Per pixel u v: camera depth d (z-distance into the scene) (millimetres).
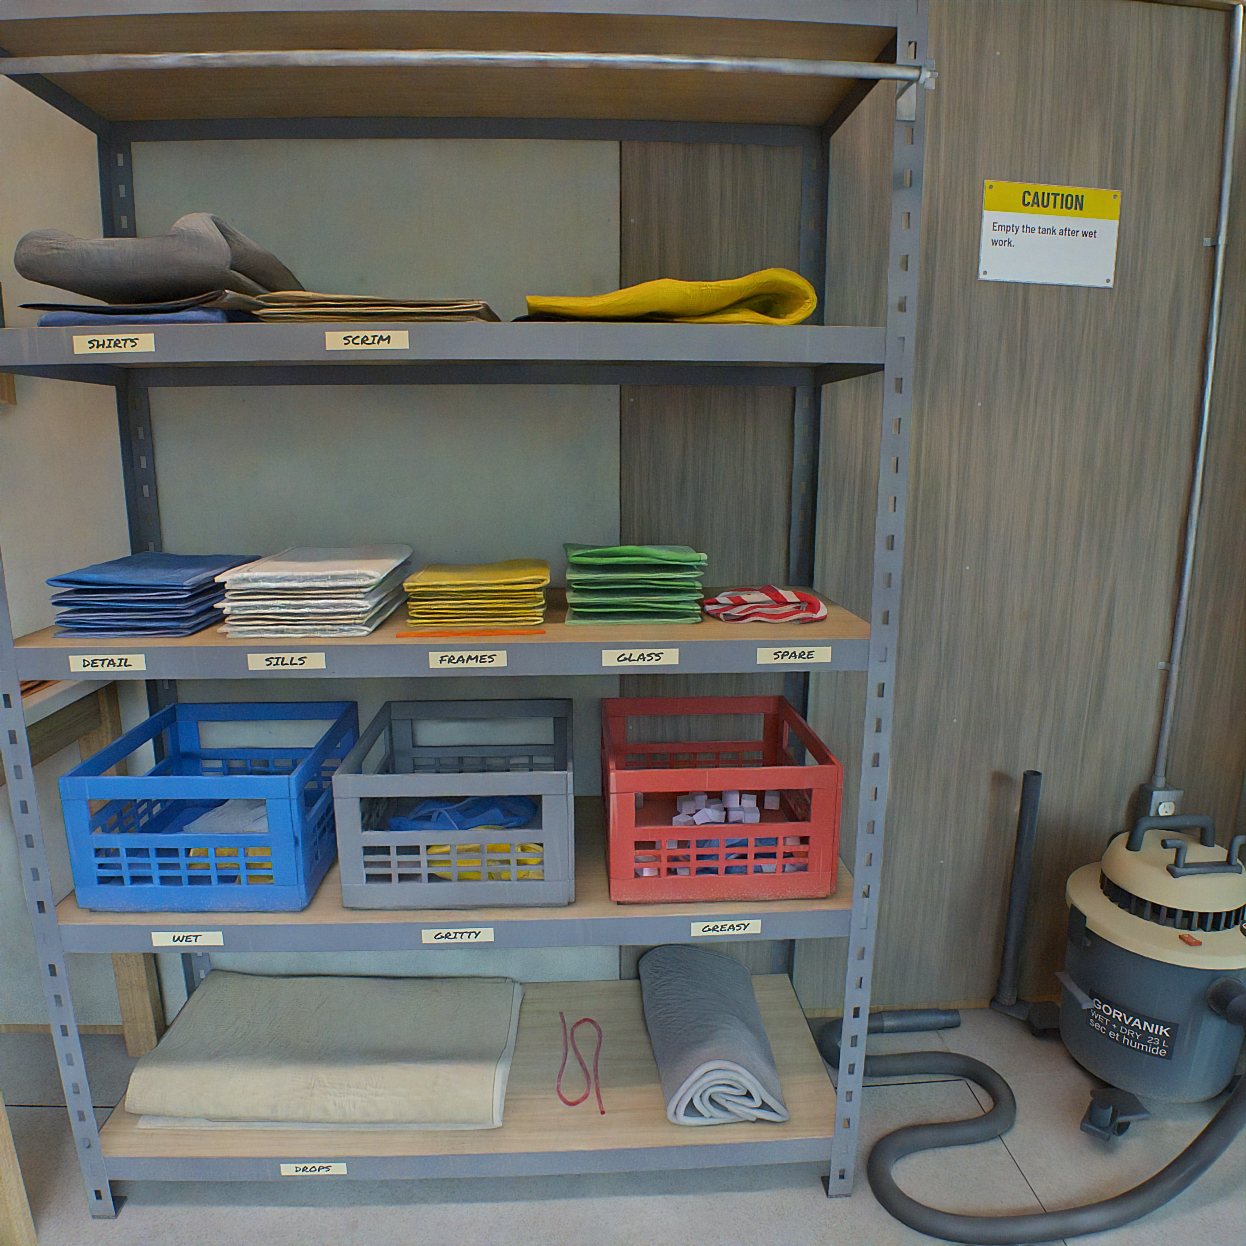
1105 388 1552
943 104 1437
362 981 1605
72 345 1015
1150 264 1511
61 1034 1196
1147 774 1715
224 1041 1438
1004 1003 1702
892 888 1731
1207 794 1734
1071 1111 1500
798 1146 1309
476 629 1198
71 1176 1341
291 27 1061
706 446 1532
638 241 1455
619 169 1431
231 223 1410
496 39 1110
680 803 1516
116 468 1478
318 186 1407
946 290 1501
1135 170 1476
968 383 1536
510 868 1212
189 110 1321
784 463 1546
